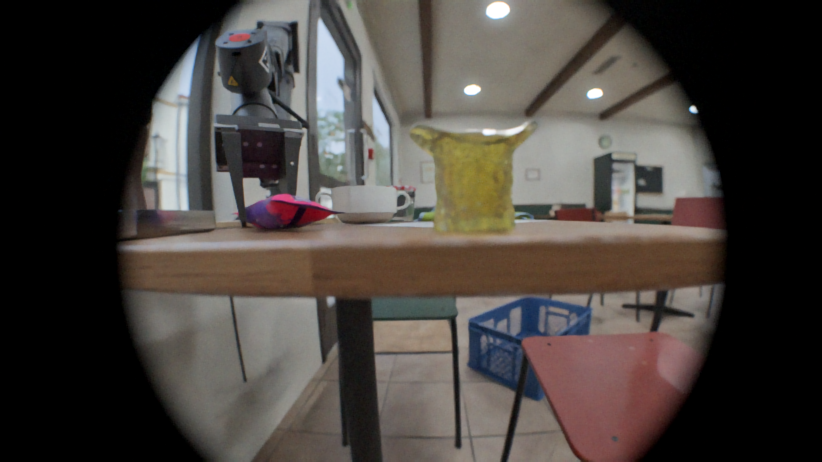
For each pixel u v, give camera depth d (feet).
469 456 2.584
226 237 0.533
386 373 4.229
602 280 0.362
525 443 2.697
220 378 2.183
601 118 16.727
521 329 5.380
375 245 0.377
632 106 15.153
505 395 3.571
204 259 0.393
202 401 1.924
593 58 10.428
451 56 10.920
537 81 13.003
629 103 13.864
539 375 1.593
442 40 9.775
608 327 5.517
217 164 0.965
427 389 3.792
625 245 0.355
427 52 9.953
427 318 2.659
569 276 0.364
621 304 6.883
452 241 0.371
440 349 4.960
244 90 0.967
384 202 1.296
